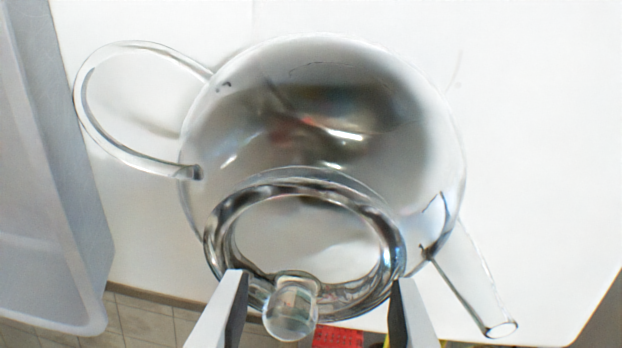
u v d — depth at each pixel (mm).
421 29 264
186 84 314
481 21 254
